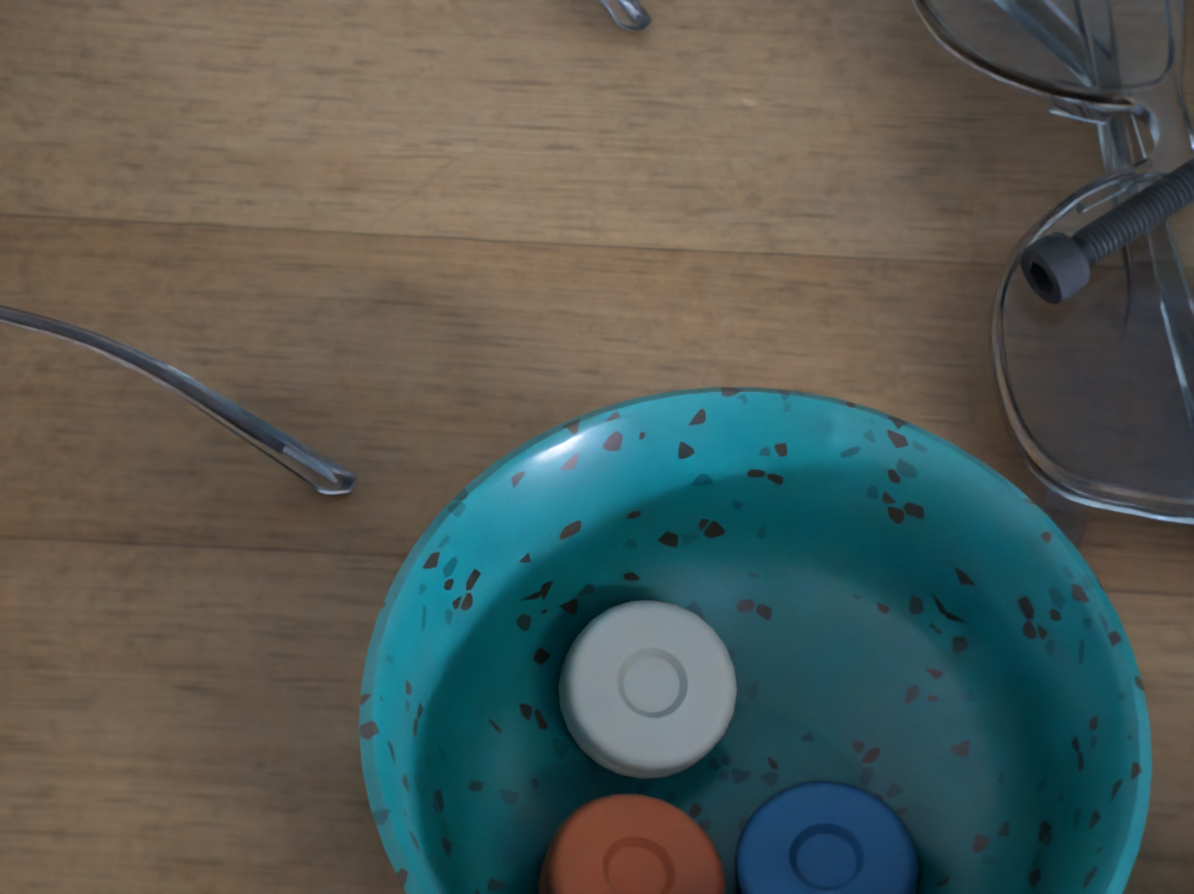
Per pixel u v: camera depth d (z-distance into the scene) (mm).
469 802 342
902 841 339
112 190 421
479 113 433
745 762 357
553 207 422
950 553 349
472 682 347
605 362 404
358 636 375
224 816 358
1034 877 333
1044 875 331
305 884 353
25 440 393
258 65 437
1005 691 348
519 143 429
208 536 384
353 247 416
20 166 423
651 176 426
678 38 443
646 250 417
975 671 352
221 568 381
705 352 406
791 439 349
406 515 387
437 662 337
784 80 439
